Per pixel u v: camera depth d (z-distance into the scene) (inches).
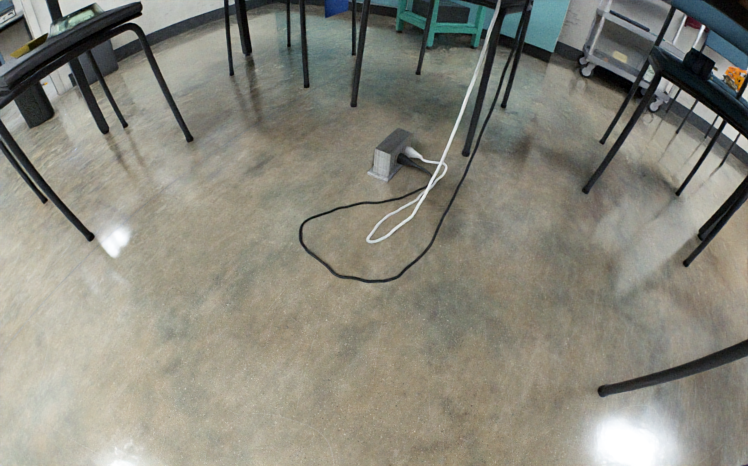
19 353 13.50
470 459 14.24
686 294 21.72
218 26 74.99
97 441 11.71
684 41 47.78
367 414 16.11
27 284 17.86
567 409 15.91
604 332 19.66
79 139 34.39
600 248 25.51
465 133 36.67
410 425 15.74
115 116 38.55
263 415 15.48
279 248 23.79
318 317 20.22
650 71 52.31
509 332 19.95
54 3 18.25
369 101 40.61
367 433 15.33
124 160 30.67
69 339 15.87
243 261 22.72
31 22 32.19
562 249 25.22
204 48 59.44
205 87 43.75
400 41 62.04
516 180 31.25
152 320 18.49
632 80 54.18
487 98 44.58
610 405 15.67
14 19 72.34
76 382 13.91
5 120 44.32
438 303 21.41
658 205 31.01
